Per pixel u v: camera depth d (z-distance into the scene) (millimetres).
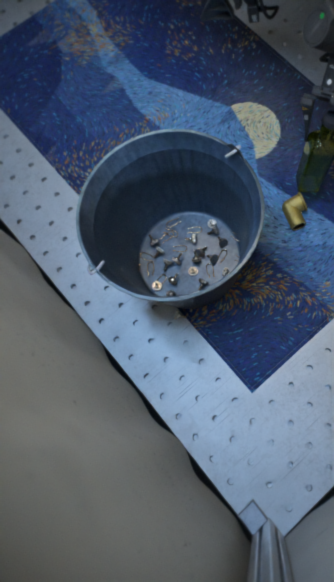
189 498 714
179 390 981
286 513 902
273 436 944
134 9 1297
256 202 861
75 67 1247
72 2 1312
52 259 1086
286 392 969
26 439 352
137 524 447
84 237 845
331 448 932
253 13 1101
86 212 869
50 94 1225
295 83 1201
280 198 1105
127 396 868
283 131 1160
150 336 1019
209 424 957
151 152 923
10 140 1189
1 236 966
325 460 926
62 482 359
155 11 1292
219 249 1066
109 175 903
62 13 1303
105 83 1228
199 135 892
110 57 1252
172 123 1182
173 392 980
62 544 309
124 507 452
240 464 931
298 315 1016
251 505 876
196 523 629
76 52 1262
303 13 1267
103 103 1210
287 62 1221
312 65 1216
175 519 562
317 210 1091
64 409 515
